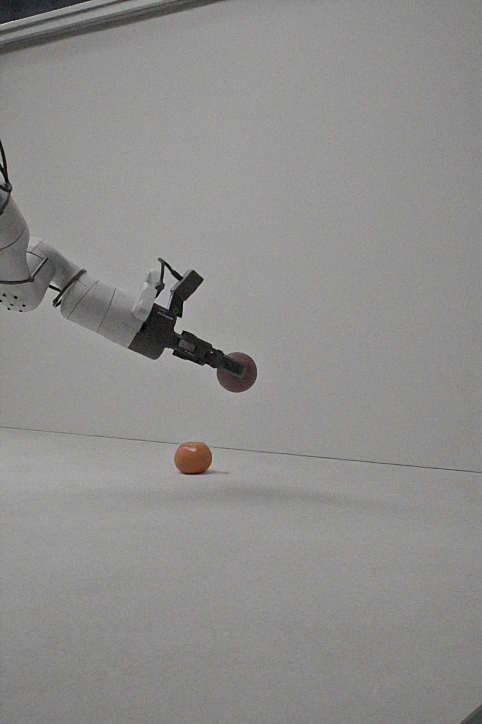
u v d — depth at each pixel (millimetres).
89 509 1297
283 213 1843
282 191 1843
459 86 1631
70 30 2144
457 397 1650
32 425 2267
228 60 1907
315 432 1817
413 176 1685
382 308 1728
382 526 1193
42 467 1675
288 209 1837
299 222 1823
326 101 1781
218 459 1781
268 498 1383
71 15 2109
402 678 679
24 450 1900
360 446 1763
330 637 768
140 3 1982
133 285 2070
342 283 1774
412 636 771
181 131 1981
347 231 1764
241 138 1895
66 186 2178
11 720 606
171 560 1017
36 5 4918
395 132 1702
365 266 1745
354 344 1763
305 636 770
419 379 1690
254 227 1883
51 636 769
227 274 1925
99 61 2107
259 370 1887
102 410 2135
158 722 603
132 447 1952
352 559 1024
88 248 2144
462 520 1231
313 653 731
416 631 784
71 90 2159
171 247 2006
